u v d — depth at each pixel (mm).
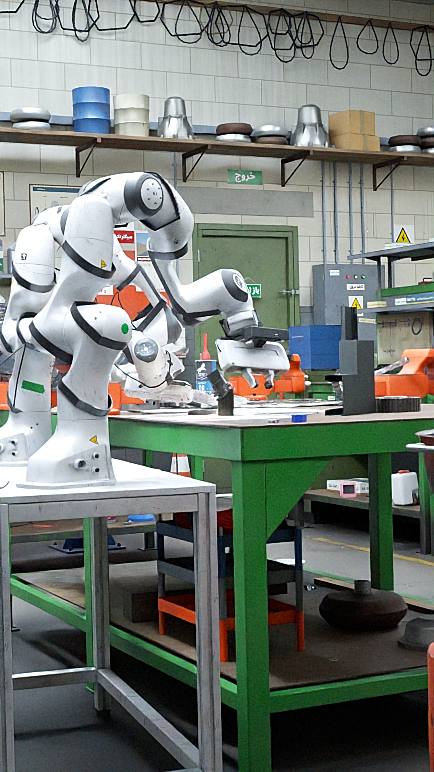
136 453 9471
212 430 3086
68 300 2786
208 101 9723
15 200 9067
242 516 2967
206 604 2688
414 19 10537
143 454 7006
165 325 3608
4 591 2554
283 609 3567
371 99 10357
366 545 6952
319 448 3044
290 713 3637
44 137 8810
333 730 3458
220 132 9458
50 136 8778
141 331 3596
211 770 2694
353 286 10067
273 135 9582
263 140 9535
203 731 2689
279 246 10039
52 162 9186
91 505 2611
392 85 10444
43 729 3533
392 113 10445
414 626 3452
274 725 3519
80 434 2739
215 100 9749
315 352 7945
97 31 9333
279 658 3369
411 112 10525
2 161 9026
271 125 9551
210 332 9780
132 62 9453
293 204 10035
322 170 10134
